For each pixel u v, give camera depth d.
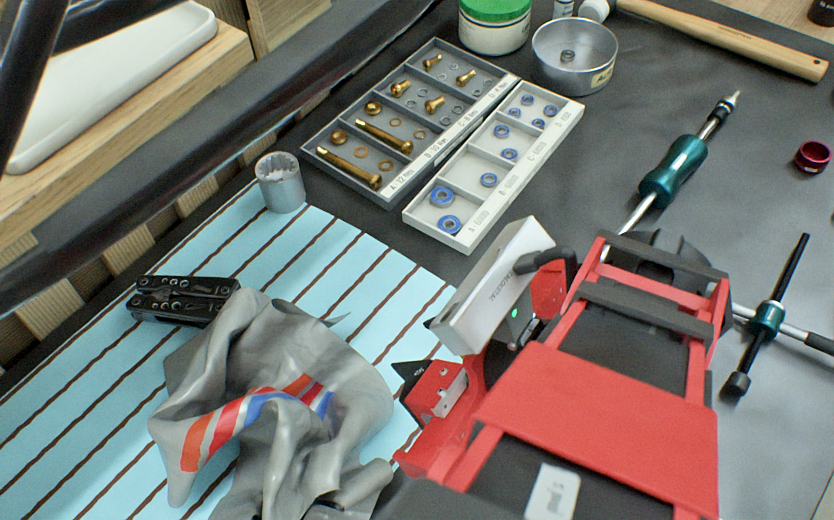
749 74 0.905
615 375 0.268
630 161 0.832
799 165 0.810
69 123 0.456
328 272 0.761
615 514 0.188
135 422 0.674
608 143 0.850
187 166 0.345
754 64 0.915
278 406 0.566
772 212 0.782
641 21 0.973
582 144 0.851
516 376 0.245
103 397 0.691
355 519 0.612
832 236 0.760
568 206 0.799
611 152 0.841
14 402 0.692
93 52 0.511
